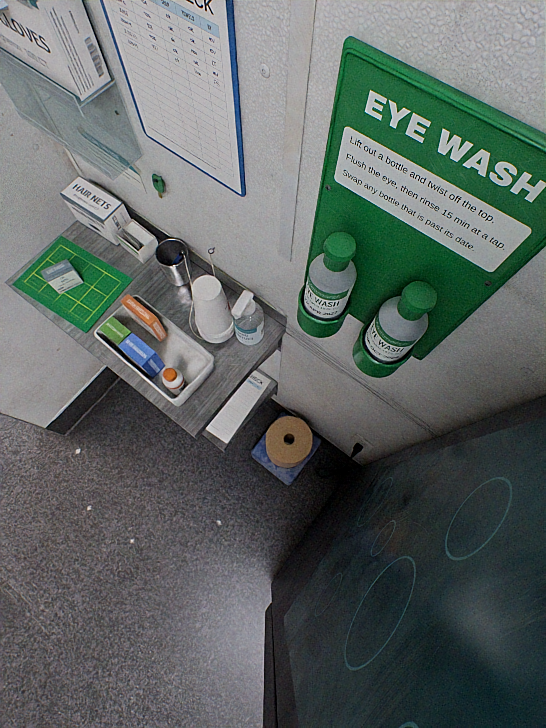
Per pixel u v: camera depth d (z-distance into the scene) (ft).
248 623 5.015
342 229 1.740
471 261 1.426
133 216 3.354
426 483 2.203
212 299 2.531
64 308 3.118
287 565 4.846
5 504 5.436
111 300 3.150
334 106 1.284
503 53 0.939
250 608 5.071
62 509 5.428
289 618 3.002
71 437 5.762
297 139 1.541
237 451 5.740
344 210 1.639
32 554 5.233
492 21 0.907
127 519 5.401
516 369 1.790
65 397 5.274
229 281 3.119
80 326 3.068
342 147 1.396
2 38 1.945
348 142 1.364
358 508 3.347
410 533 1.932
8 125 2.751
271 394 5.017
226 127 1.731
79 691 4.743
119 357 2.799
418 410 2.794
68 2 1.640
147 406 5.939
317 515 5.466
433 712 1.005
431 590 1.404
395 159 1.299
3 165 2.881
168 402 2.887
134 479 5.580
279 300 2.839
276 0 1.183
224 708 4.715
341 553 2.875
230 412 4.498
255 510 5.472
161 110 1.935
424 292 1.524
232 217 2.346
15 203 3.125
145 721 4.658
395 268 1.718
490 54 0.956
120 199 3.284
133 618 5.009
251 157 1.813
